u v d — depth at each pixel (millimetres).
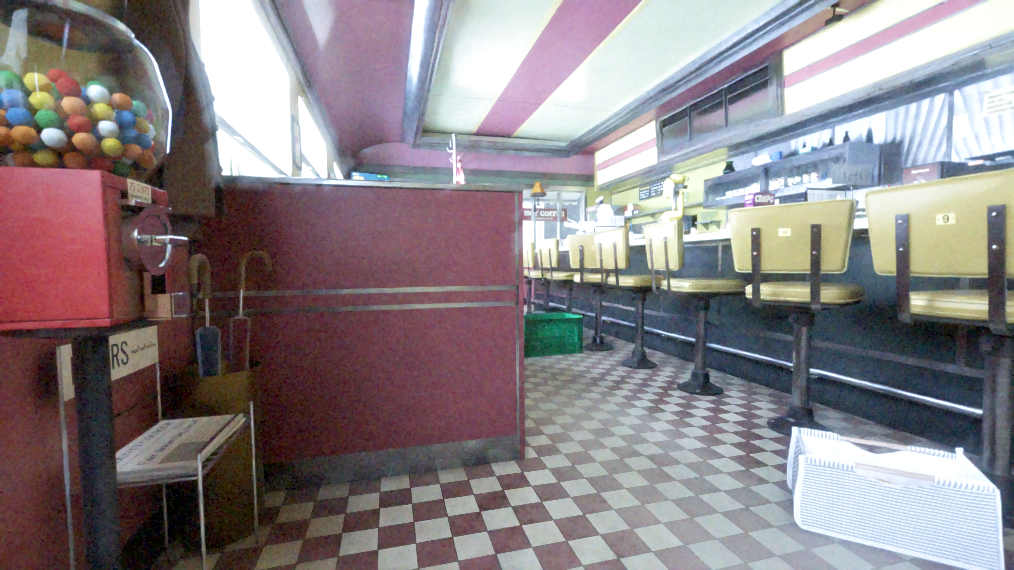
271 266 1344
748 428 1953
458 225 1558
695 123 5157
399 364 1530
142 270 607
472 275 1580
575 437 1869
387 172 7000
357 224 1470
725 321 2895
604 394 2470
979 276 1156
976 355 1660
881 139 3662
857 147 3595
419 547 1154
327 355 1467
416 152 7086
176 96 985
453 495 1411
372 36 3635
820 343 2256
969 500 1057
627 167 6682
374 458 1523
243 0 1974
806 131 4206
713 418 2080
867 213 1401
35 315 533
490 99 5636
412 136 6237
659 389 2558
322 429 1475
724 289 2329
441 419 1578
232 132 1766
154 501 1120
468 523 1259
